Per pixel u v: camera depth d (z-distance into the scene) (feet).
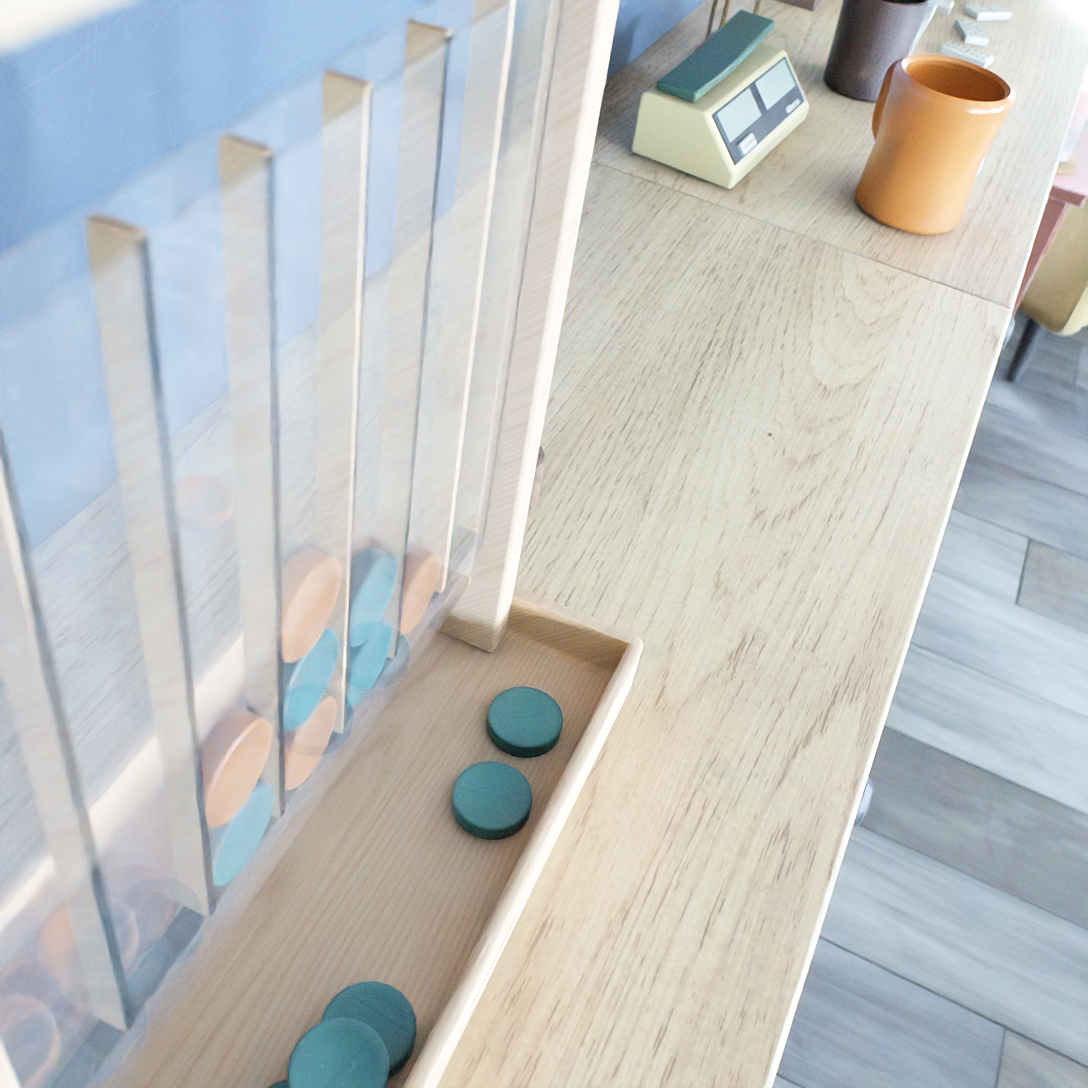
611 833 1.495
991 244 2.847
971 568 6.308
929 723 5.466
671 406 2.176
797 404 2.241
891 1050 4.296
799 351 2.376
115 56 1.455
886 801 5.107
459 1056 1.266
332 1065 1.173
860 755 1.646
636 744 1.603
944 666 5.747
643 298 2.434
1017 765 5.361
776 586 1.869
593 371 2.220
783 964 1.400
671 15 3.522
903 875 4.845
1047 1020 4.473
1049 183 3.162
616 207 2.702
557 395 2.149
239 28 1.657
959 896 4.812
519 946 1.367
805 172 2.985
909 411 2.279
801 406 2.238
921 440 2.215
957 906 4.777
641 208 2.716
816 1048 4.259
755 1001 1.361
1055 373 7.873
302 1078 1.160
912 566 1.952
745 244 2.666
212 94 1.660
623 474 2.014
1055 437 7.324
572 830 1.490
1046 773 5.352
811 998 4.396
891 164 2.752
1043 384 7.751
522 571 1.809
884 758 5.278
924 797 5.154
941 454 2.192
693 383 2.240
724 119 2.810
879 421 2.240
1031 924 4.767
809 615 1.833
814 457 2.128
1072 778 5.354
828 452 2.145
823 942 4.571
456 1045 1.274
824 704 1.705
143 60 1.504
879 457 2.157
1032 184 3.139
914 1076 4.238
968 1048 4.345
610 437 2.082
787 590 1.866
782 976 1.388
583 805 1.519
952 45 3.767
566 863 1.455
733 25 3.041
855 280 2.621
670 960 1.382
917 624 5.932
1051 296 7.098
